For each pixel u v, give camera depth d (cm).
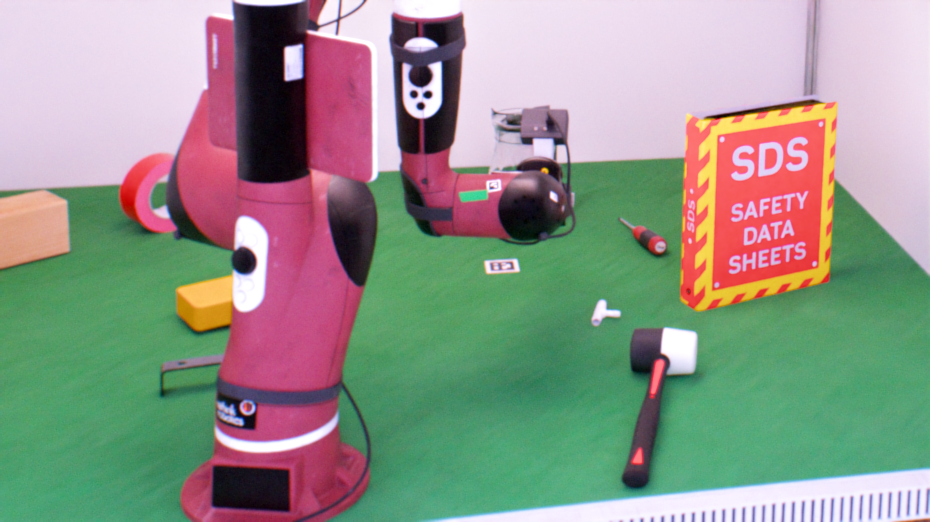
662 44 309.0
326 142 173.6
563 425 200.7
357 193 182.4
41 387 208.2
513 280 247.8
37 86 281.0
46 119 282.6
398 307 236.0
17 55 279.1
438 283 245.7
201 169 186.9
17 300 235.6
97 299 236.5
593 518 179.6
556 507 181.2
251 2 168.2
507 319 232.8
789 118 240.7
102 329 226.1
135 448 192.7
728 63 313.4
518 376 214.1
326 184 181.3
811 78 317.1
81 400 204.7
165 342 222.2
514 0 299.4
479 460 191.3
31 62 279.9
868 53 284.7
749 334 230.4
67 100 282.8
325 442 180.2
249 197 173.0
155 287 241.3
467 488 184.8
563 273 251.4
